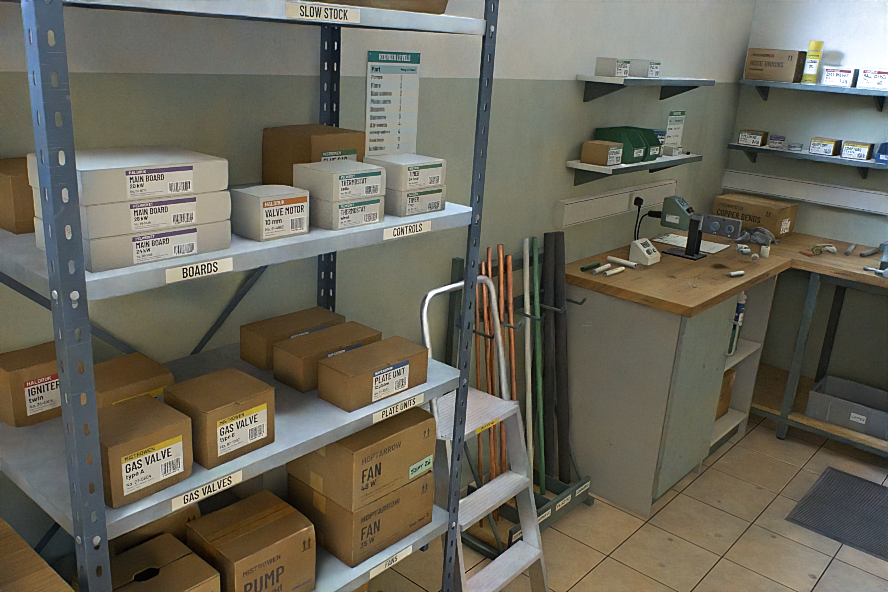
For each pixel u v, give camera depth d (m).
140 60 1.634
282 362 1.749
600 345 3.020
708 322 2.943
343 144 1.792
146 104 1.668
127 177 1.145
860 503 3.237
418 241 2.454
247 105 1.858
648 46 3.253
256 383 1.485
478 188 1.731
